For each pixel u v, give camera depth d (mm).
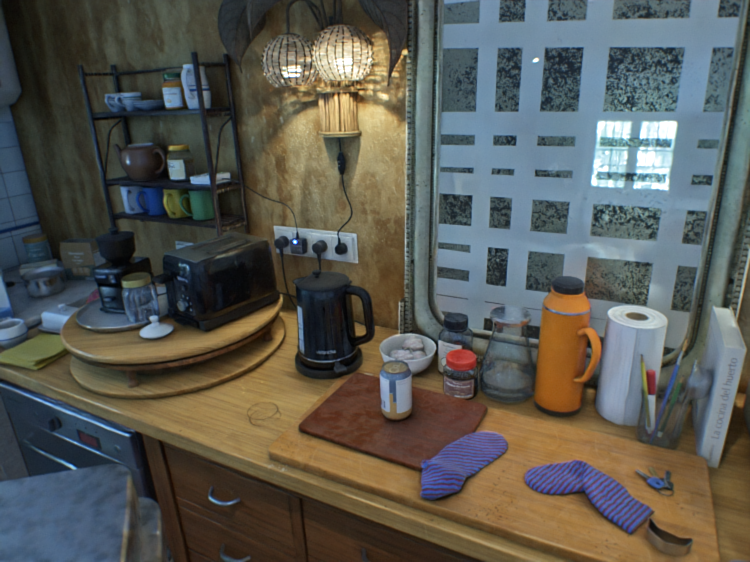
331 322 1274
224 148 1646
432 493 872
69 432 1410
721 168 1006
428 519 871
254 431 1118
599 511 842
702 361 1072
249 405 1212
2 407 1673
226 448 1067
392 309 1550
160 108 1612
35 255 2090
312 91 1435
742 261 1019
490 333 1327
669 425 1077
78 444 1417
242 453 1051
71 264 2003
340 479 955
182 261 1282
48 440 1498
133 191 1766
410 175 1297
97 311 1470
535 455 978
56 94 1938
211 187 1532
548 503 864
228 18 1377
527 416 1129
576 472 914
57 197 2145
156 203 1732
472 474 929
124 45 1700
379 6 1190
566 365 1076
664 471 921
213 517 1248
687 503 848
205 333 1316
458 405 1121
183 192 1678
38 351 1469
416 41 1210
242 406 1209
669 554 758
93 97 1849
